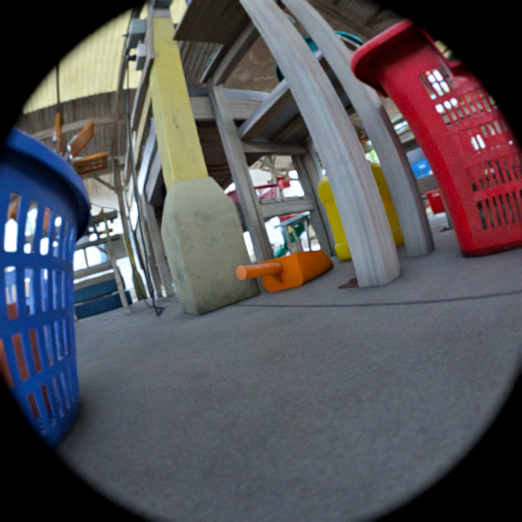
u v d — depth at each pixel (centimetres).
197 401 15.0
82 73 157.6
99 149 278.9
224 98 89.6
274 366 18.1
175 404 14.9
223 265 56.4
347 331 20.4
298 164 114.1
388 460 5.9
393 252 32.6
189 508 5.4
